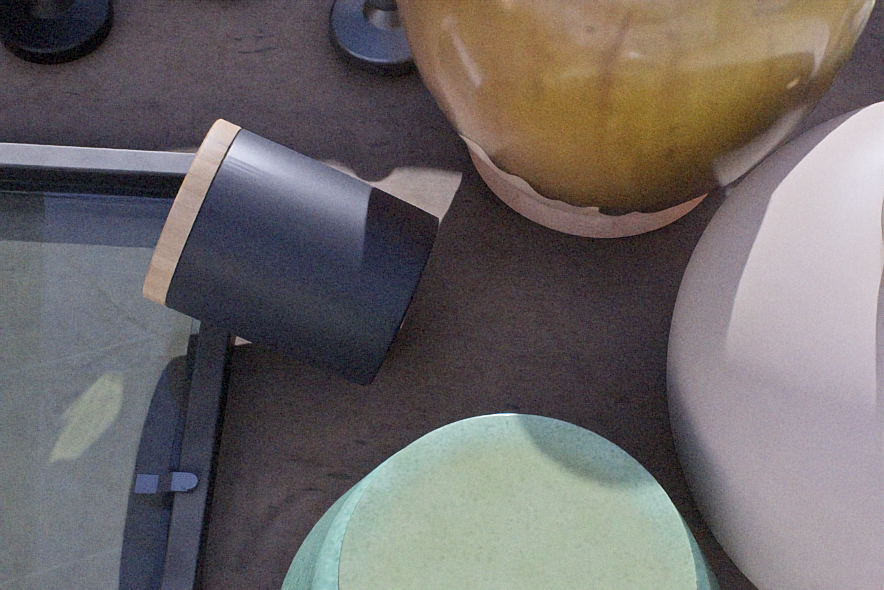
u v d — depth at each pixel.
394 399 0.642
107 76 0.728
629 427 0.638
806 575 0.495
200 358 0.631
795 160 0.526
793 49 0.539
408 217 0.601
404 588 0.473
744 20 0.524
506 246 0.684
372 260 0.584
